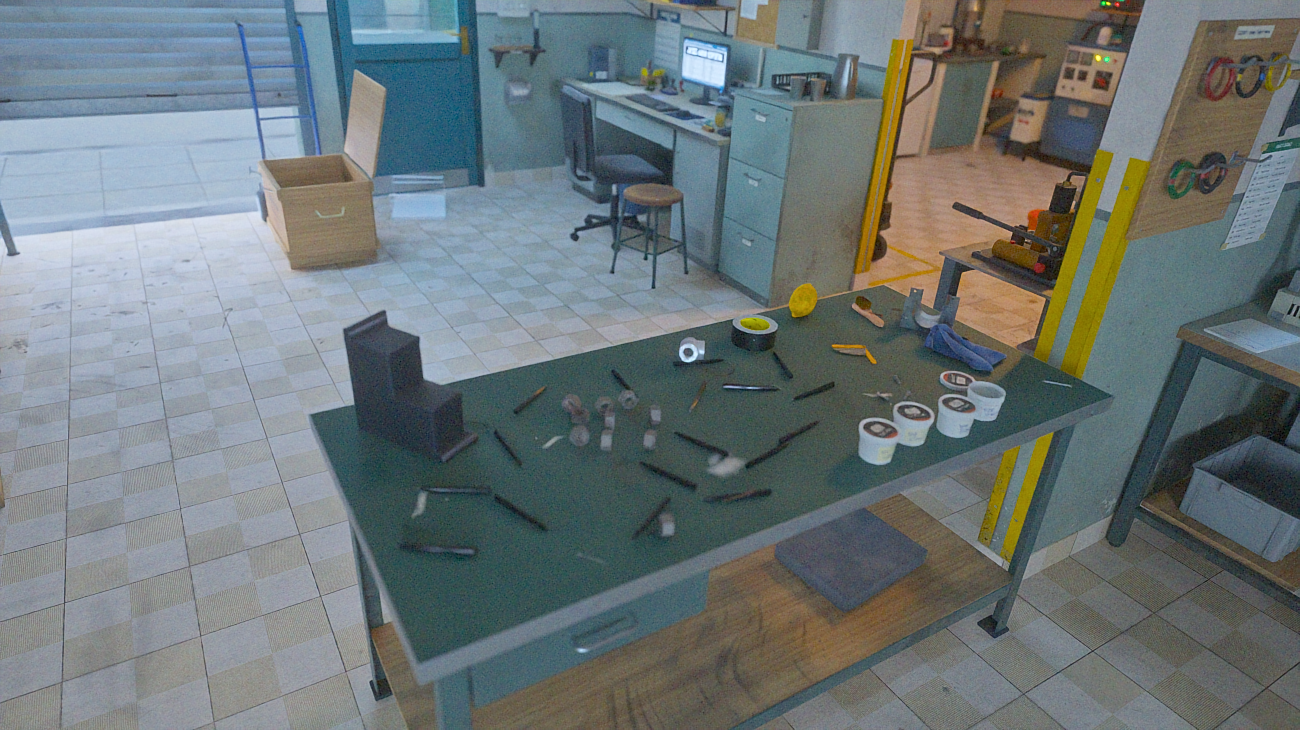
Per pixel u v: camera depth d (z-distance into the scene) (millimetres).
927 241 5390
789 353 2086
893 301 2420
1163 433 2496
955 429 1759
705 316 4172
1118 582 2566
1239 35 1830
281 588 2365
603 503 1507
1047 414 1878
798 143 3914
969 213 2802
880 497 1616
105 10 4355
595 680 1892
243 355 3571
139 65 4529
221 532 2563
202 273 4334
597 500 1514
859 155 4160
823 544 2279
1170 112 1843
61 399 3191
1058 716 2108
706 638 2020
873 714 2082
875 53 4089
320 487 2785
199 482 2778
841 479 1612
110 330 3715
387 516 1445
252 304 4030
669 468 1615
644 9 5774
